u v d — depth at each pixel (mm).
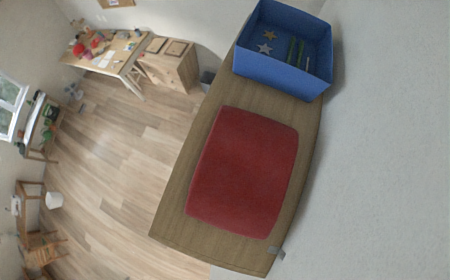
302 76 373
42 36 971
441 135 58
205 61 1801
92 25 1491
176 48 1459
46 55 1247
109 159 1923
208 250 381
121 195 1820
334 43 464
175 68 1419
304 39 539
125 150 1951
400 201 114
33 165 1546
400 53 139
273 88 485
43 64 1267
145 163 1916
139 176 1879
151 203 1808
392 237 101
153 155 1939
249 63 417
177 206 408
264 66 404
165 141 1979
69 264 1470
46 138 1636
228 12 1022
